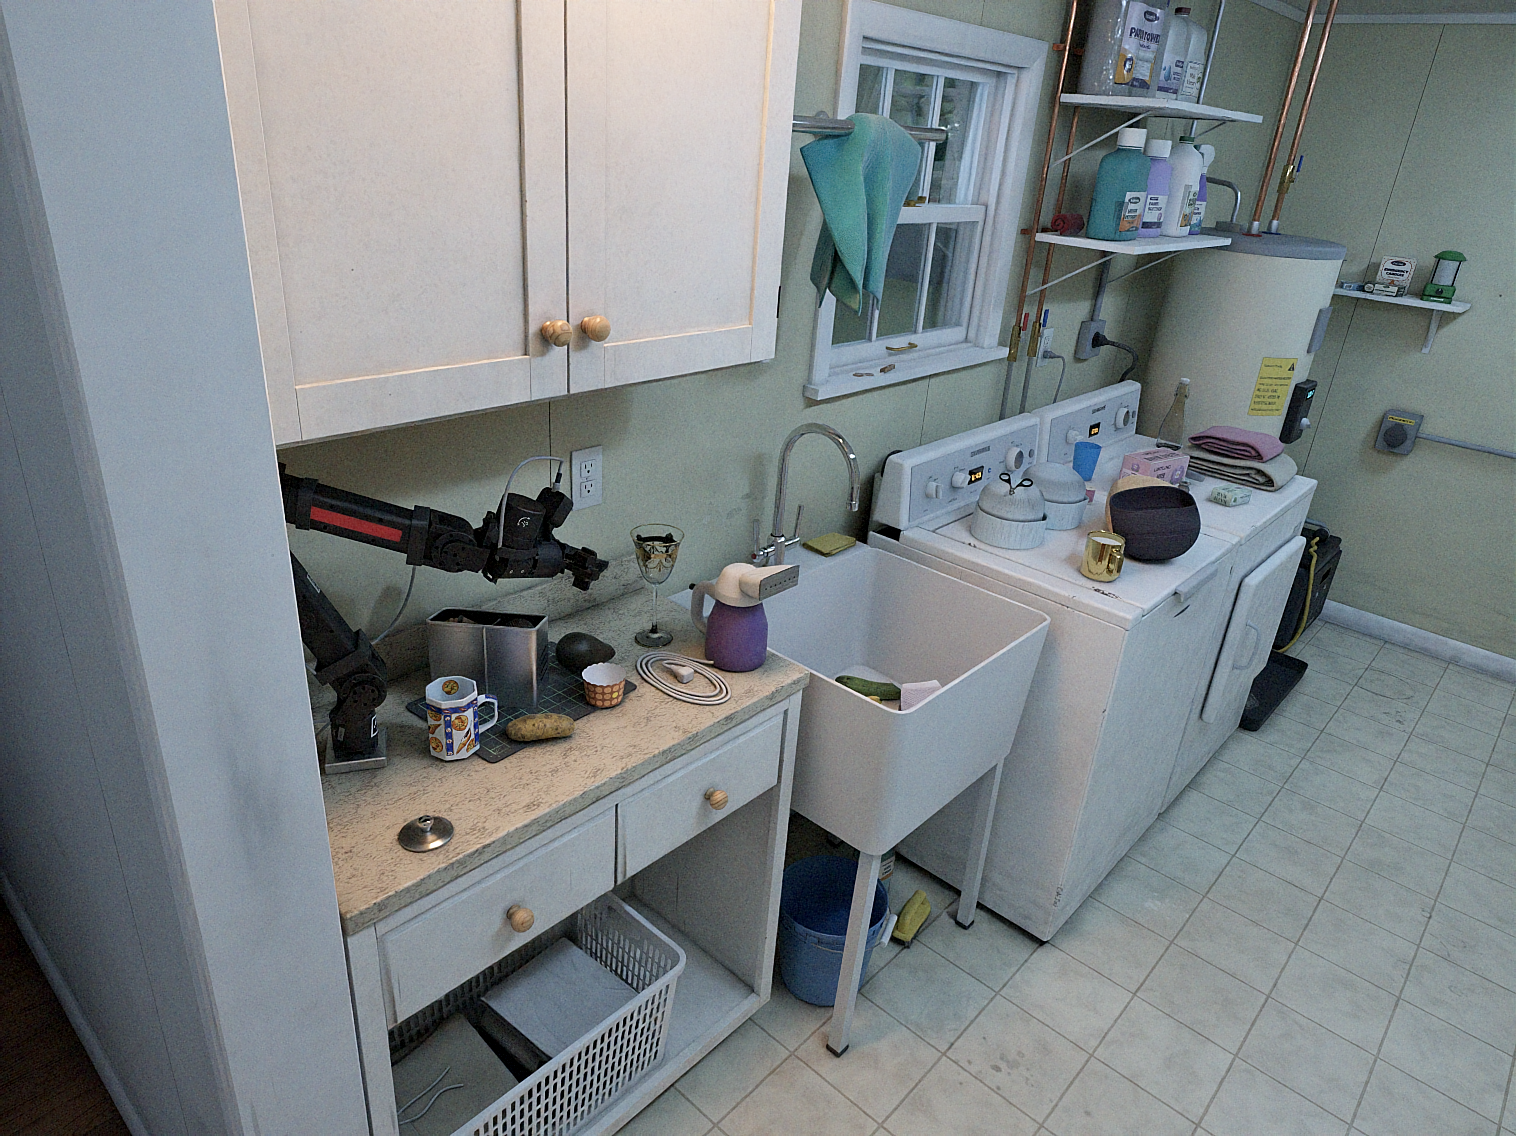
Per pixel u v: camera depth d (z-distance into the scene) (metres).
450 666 1.534
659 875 2.208
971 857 2.345
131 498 0.815
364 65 0.983
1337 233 3.849
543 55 1.115
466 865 1.265
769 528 2.279
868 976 2.272
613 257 1.292
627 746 1.495
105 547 0.823
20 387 0.933
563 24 1.121
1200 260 3.139
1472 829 2.956
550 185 1.177
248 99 0.910
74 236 0.728
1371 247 3.786
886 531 2.450
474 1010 1.924
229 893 1.004
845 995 2.010
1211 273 3.115
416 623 1.633
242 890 1.015
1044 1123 1.964
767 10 1.350
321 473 1.425
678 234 1.362
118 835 1.197
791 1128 1.915
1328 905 2.605
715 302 1.459
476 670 1.536
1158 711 2.435
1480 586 3.839
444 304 1.134
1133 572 2.214
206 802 0.953
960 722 1.896
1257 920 2.534
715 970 2.118
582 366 1.303
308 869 1.067
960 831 2.462
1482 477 3.742
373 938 1.203
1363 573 4.104
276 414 1.024
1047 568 2.198
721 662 1.713
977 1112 1.976
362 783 1.369
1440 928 2.557
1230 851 2.778
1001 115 2.528
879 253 1.689
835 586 2.289
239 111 0.908
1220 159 3.597
